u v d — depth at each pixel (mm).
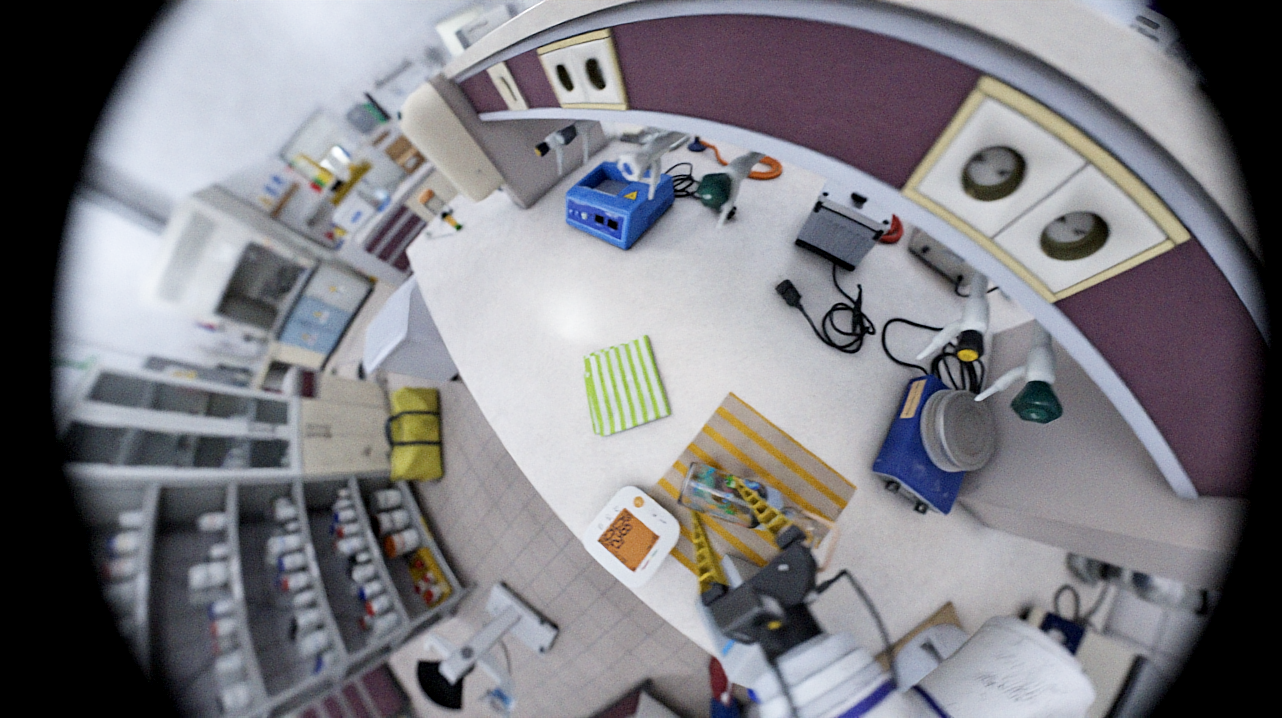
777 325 436
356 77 1136
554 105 267
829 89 101
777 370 410
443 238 782
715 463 378
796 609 134
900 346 377
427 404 1450
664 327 472
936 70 54
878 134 104
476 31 222
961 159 76
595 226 549
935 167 91
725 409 404
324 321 2027
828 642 96
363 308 2469
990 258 98
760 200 544
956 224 104
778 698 77
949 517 261
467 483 1342
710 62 129
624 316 495
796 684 80
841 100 103
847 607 256
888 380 364
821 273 454
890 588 249
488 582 1100
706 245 521
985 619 167
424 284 703
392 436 1164
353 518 831
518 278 594
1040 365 109
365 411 1385
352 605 591
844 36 70
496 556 1155
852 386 376
